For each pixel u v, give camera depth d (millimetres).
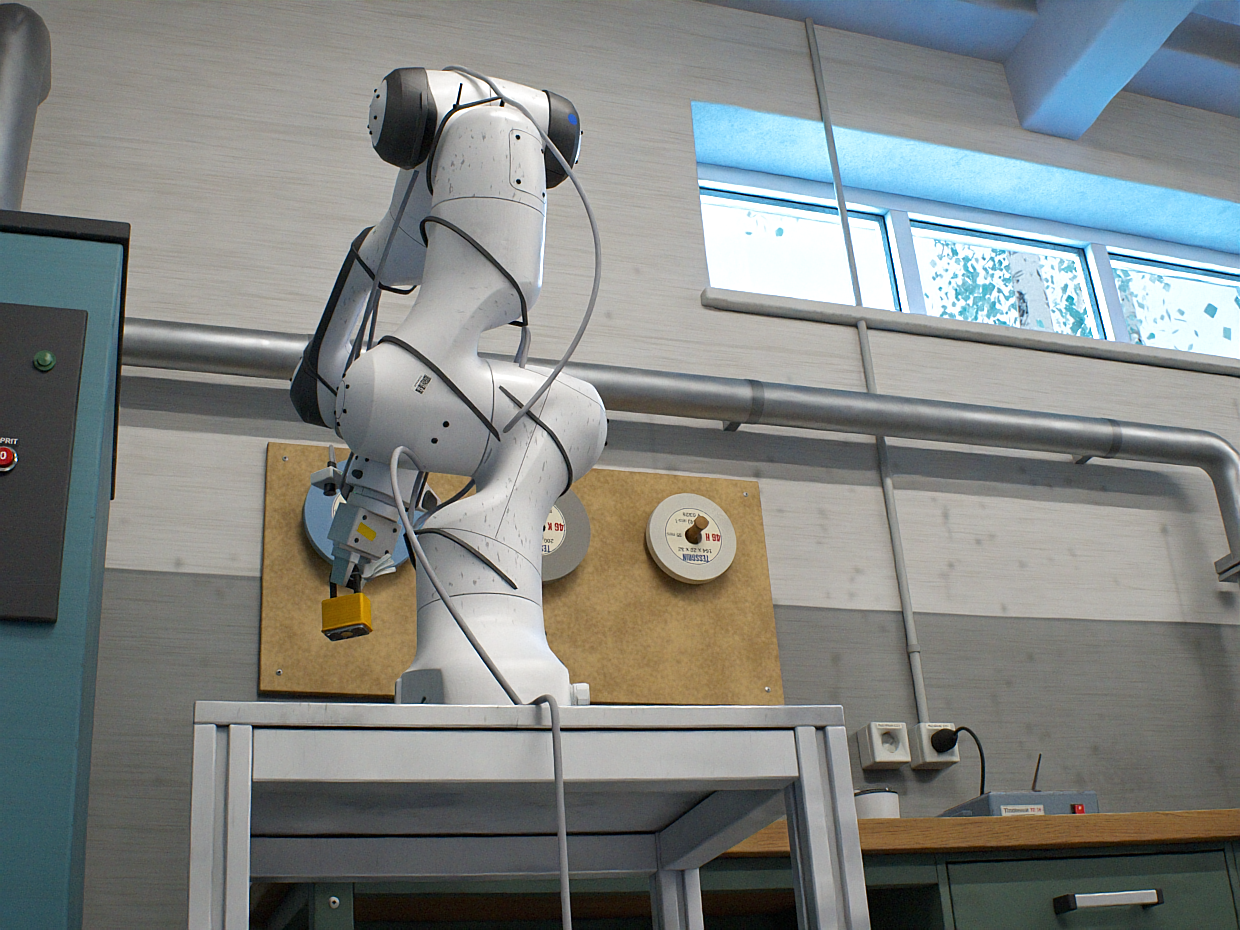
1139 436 2897
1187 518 3031
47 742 1359
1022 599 2796
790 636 2594
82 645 1412
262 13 2819
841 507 2751
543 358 2536
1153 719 2775
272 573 2312
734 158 3283
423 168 1450
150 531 2296
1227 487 2949
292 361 2364
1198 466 2985
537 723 1009
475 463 1308
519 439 1294
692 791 1235
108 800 2095
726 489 2661
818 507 2734
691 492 2634
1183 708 2810
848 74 3281
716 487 2656
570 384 1343
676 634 2500
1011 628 2758
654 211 2917
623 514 2568
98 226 1610
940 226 3487
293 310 2554
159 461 2352
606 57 3060
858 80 3283
